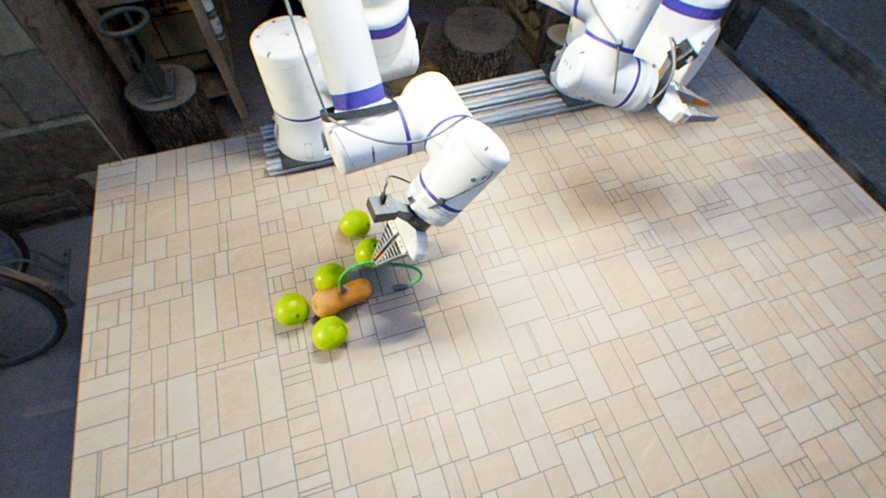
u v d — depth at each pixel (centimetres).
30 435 168.3
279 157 124.8
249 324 99.0
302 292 103.3
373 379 93.2
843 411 91.1
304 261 107.6
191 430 87.3
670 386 93.4
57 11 179.7
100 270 105.4
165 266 106.2
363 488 82.7
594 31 84.0
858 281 107.2
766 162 127.0
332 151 79.6
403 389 92.2
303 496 81.8
